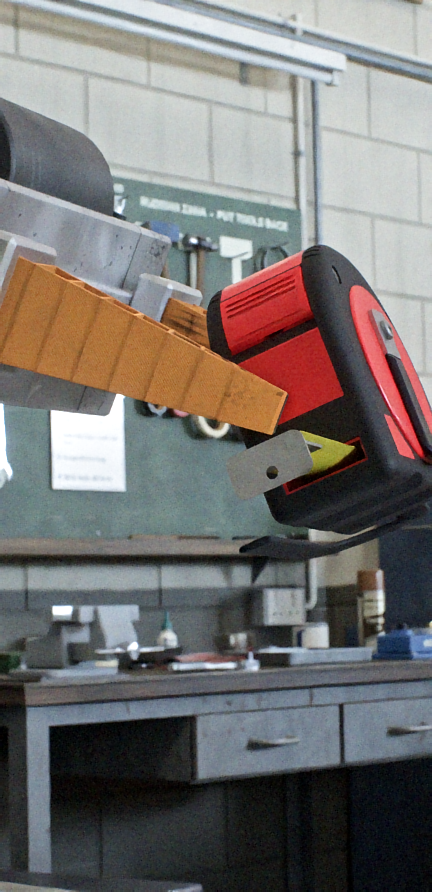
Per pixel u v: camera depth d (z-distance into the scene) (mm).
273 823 4862
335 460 512
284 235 4976
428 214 5461
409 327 5367
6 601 4312
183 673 3898
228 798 4757
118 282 620
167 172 4751
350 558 5132
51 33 4516
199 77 4851
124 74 4671
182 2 4827
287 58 4871
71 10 4369
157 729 3949
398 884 4901
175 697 3861
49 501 4369
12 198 544
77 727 4109
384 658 4502
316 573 5035
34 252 529
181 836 4638
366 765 4984
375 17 5353
